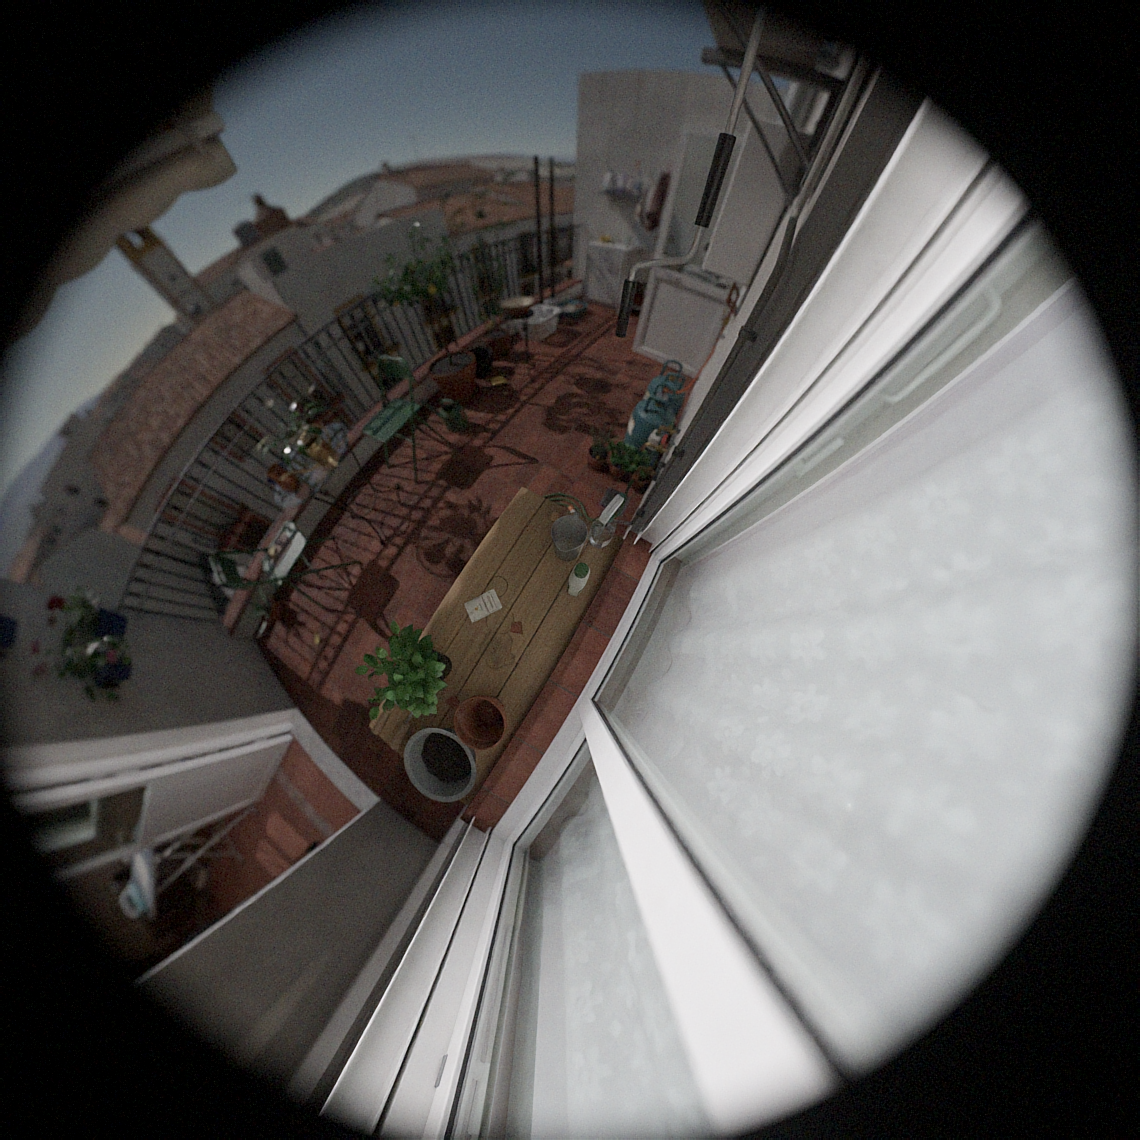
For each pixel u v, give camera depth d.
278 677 1.283
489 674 0.732
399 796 1.095
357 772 1.123
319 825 0.955
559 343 2.359
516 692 0.715
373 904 0.483
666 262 0.280
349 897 0.453
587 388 2.071
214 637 1.015
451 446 1.862
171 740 0.400
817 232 0.098
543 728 0.629
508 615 0.788
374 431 1.369
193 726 0.521
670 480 0.615
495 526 0.883
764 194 0.274
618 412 1.965
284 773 1.053
